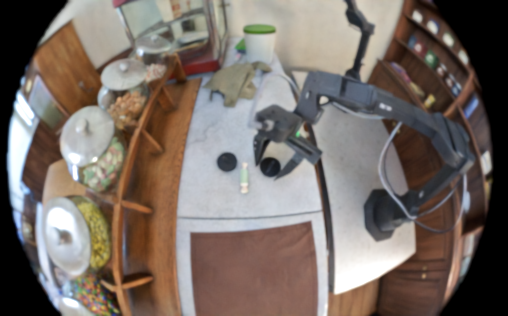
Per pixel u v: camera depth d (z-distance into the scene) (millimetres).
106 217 180
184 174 347
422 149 518
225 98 443
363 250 351
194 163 360
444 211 285
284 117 185
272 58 580
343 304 720
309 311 195
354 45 714
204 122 416
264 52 483
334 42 737
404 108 136
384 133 552
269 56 511
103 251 143
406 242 321
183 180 341
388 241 345
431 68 273
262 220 297
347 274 323
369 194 434
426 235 394
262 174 341
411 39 347
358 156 503
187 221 298
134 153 262
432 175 430
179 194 326
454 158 66
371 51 709
